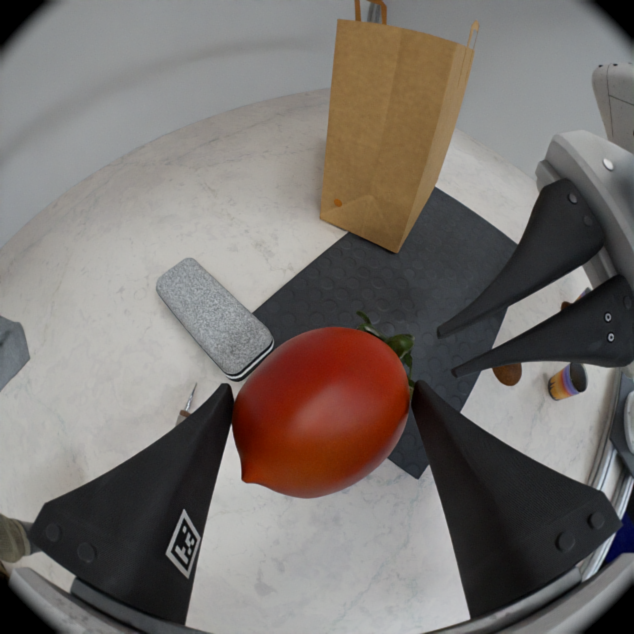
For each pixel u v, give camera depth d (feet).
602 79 0.246
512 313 1.285
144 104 1.551
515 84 1.680
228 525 0.740
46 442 0.726
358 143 1.013
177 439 0.207
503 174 2.107
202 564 0.643
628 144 0.298
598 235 0.224
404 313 1.199
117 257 1.228
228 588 0.606
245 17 1.431
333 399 0.248
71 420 0.809
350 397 0.253
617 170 0.190
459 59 0.650
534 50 1.236
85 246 1.251
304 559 0.703
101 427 0.829
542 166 0.293
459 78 0.799
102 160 1.621
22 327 0.934
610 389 1.095
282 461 0.233
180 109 1.831
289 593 0.624
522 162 2.211
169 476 0.166
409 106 0.791
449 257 1.401
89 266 1.186
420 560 0.707
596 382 1.116
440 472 0.220
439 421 0.240
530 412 1.020
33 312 1.007
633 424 0.798
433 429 0.249
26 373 0.847
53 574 0.383
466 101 2.224
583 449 0.913
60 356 0.931
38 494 0.588
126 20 0.829
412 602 0.606
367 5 1.878
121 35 0.914
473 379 1.072
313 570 0.682
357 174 1.127
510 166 2.261
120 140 1.628
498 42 1.447
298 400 0.246
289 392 0.252
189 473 0.184
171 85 1.587
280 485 0.241
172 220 1.378
